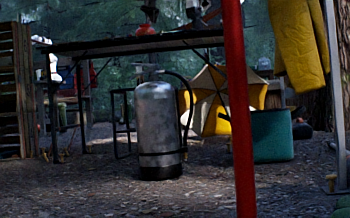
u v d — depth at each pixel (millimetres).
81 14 14563
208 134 4147
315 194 1453
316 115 3941
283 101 3424
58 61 8436
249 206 699
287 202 1396
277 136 2214
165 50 3404
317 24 1829
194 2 2846
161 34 2777
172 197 1625
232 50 699
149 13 3026
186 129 2071
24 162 3188
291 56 1840
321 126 3899
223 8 705
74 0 16768
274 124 2214
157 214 1375
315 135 3485
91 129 7827
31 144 3498
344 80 3735
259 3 14718
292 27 1838
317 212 1228
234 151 707
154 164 1995
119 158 2903
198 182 1875
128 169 2441
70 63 8406
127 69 14717
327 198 1378
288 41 1849
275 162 2245
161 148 1993
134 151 3445
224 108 3863
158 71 2072
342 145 1442
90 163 2855
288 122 2225
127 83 14543
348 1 3739
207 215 1321
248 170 700
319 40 1838
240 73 699
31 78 3569
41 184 2122
